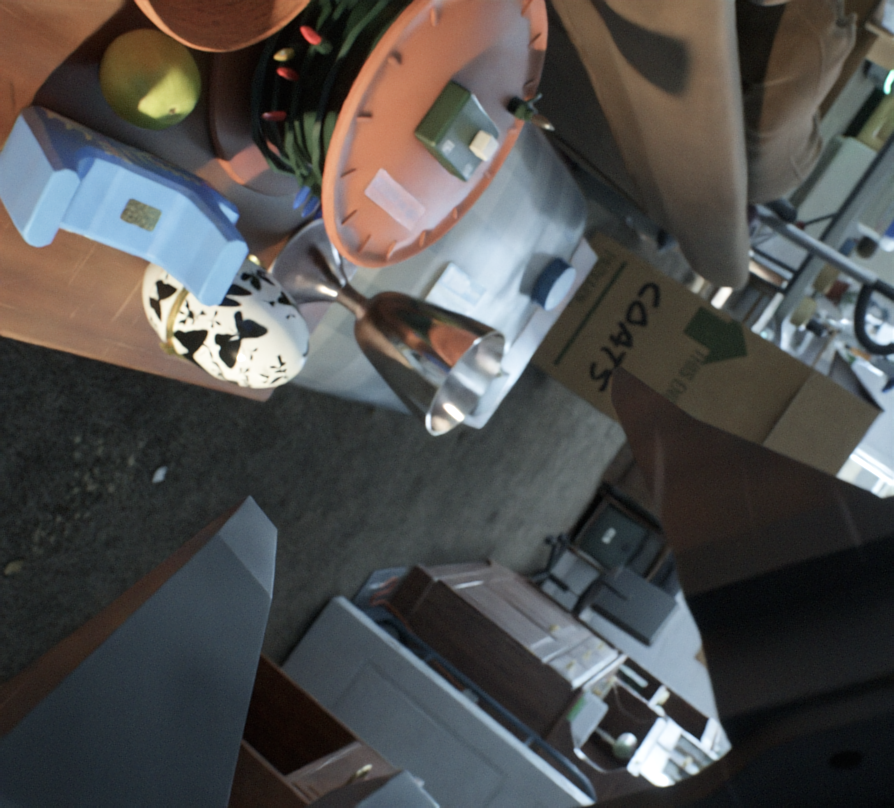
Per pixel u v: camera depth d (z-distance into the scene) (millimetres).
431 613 4160
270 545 194
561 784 3283
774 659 100
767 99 1224
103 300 549
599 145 1670
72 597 2180
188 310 537
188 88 452
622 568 6765
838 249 3467
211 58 510
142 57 438
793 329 3761
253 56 527
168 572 167
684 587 103
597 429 5644
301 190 553
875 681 95
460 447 3797
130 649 153
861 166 6297
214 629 171
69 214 432
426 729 3376
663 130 1143
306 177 555
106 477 2025
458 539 4543
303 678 3474
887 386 3584
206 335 536
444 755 3348
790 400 3412
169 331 544
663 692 5692
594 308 3602
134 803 147
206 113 530
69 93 453
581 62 1280
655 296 3560
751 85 1201
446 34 509
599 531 6729
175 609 163
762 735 97
